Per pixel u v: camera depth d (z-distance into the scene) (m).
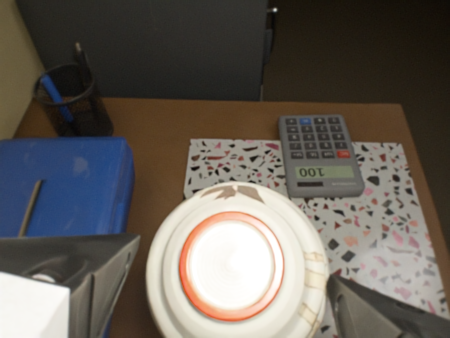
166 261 0.115
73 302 0.066
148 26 0.557
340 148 0.515
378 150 0.535
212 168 0.518
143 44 0.583
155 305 0.123
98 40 0.580
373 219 0.468
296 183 0.478
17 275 0.066
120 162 0.429
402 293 0.411
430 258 0.435
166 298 0.114
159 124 0.571
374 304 0.100
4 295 0.056
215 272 0.105
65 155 0.429
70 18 0.549
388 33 1.996
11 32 0.541
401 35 1.987
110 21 0.552
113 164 0.423
